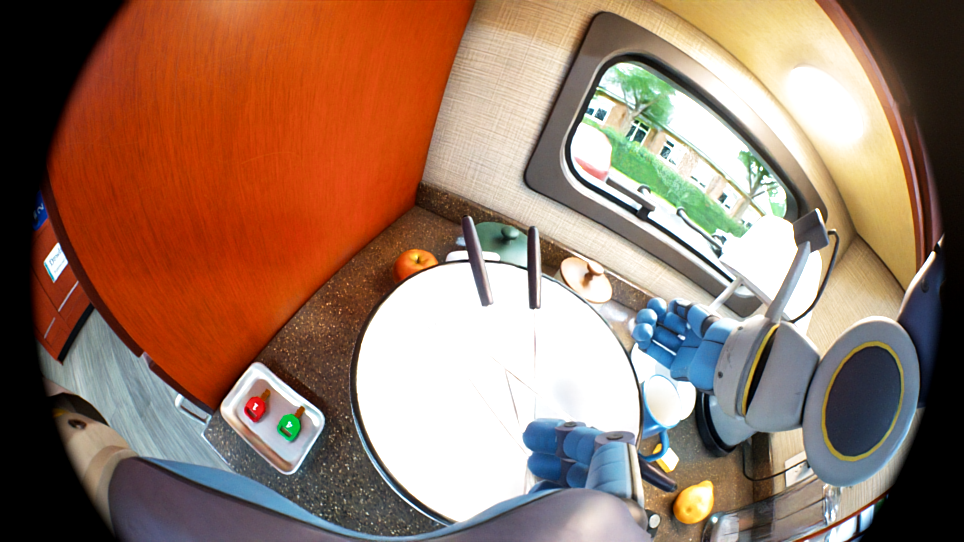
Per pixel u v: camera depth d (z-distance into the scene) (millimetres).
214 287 163
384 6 171
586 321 276
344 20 147
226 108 104
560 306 291
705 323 156
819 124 124
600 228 493
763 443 313
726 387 100
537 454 94
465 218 261
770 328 91
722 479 281
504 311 315
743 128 276
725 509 227
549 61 339
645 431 271
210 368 171
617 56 315
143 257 75
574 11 267
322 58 161
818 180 217
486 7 298
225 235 161
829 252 263
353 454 225
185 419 536
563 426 87
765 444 305
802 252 78
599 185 485
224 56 73
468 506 166
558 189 467
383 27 196
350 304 357
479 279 241
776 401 63
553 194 476
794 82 108
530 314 311
